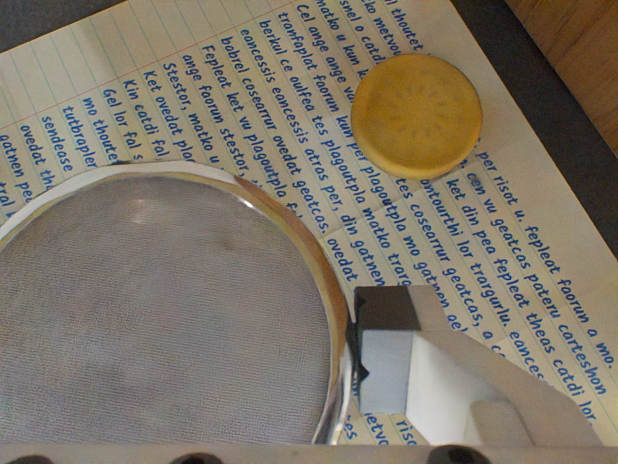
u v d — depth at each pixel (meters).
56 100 0.186
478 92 0.189
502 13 0.197
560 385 0.167
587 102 0.184
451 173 0.182
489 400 0.067
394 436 0.163
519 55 0.193
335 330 0.082
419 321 0.082
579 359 0.169
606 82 0.172
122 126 0.184
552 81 0.191
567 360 0.169
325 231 0.177
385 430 0.164
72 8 0.194
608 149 0.185
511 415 0.061
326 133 0.185
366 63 0.191
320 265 0.084
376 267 0.175
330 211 0.179
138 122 0.185
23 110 0.185
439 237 0.177
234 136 0.184
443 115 0.178
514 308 0.172
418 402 0.083
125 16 0.194
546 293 0.174
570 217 0.179
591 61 0.173
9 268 0.084
